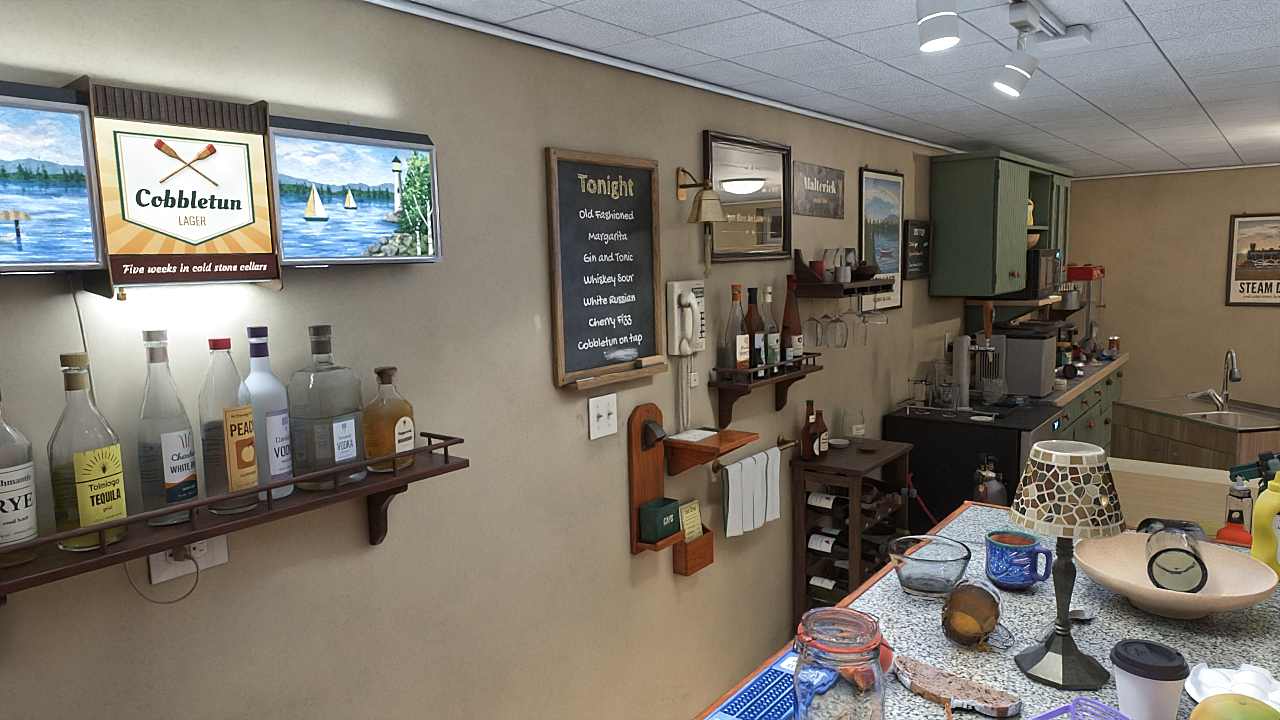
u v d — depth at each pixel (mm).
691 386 2661
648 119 2428
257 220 1438
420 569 1866
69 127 1211
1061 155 5057
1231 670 1170
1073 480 1123
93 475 1237
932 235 4306
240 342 1518
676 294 2526
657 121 2463
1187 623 1350
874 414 3901
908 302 4169
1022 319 5962
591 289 2256
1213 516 2894
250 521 1392
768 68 2463
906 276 4062
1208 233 6221
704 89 2647
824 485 3512
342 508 1702
